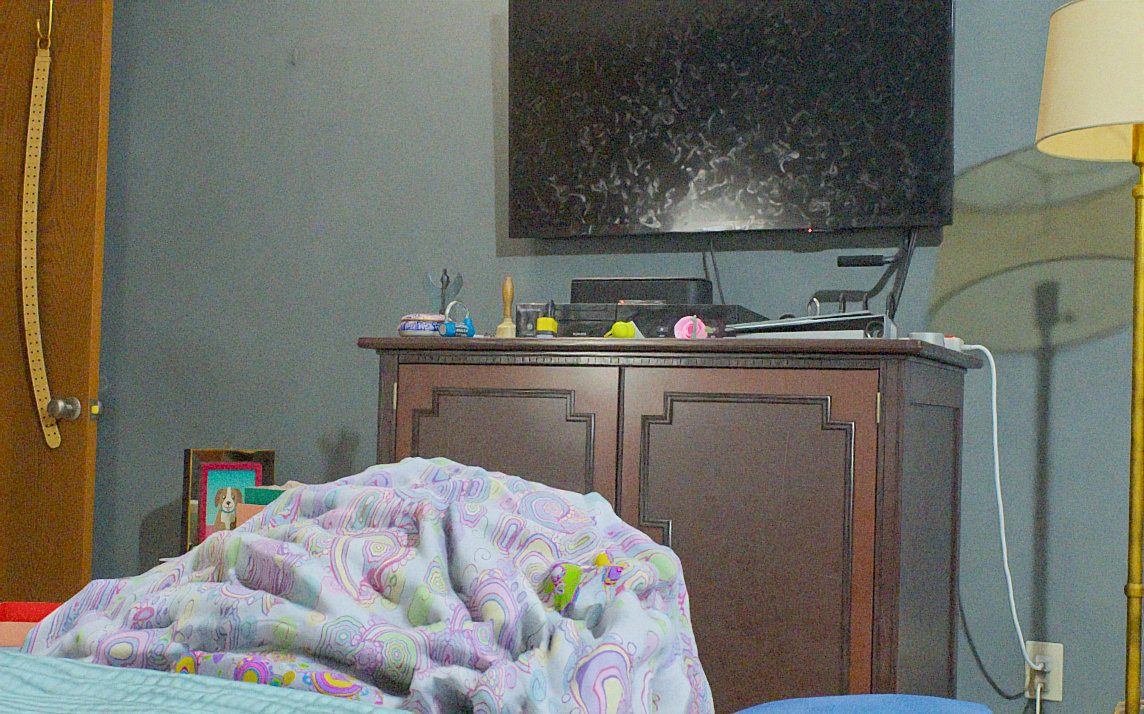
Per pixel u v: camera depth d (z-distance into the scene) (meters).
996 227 2.961
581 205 3.276
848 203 3.010
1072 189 2.899
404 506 1.309
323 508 1.361
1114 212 2.863
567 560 1.217
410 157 3.580
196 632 1.304
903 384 2.295
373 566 1.263
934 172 2.932
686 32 3.153
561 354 2.552
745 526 2.400
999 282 2.954
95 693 1.097
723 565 2.415
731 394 2.415
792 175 3.060
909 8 2.942
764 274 3.172
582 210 3.276
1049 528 2.895
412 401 2.690
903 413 2.293
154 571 1.427
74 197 3.888
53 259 3.912
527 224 3.338
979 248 2.974
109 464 3.967
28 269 3.900
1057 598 2.884
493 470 2.610
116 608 1.376
